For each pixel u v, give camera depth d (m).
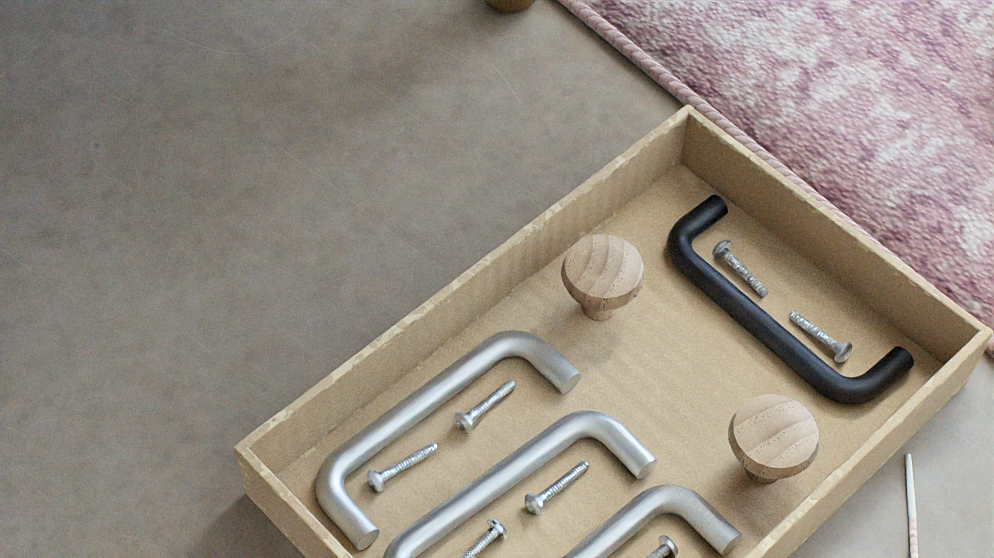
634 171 0.590
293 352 0.566
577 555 0.504
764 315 0.562
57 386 0.556
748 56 0.649
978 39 0.656
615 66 0.654
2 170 0.616
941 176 0.610
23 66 0.650
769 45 0.652
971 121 0.628
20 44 0.657
